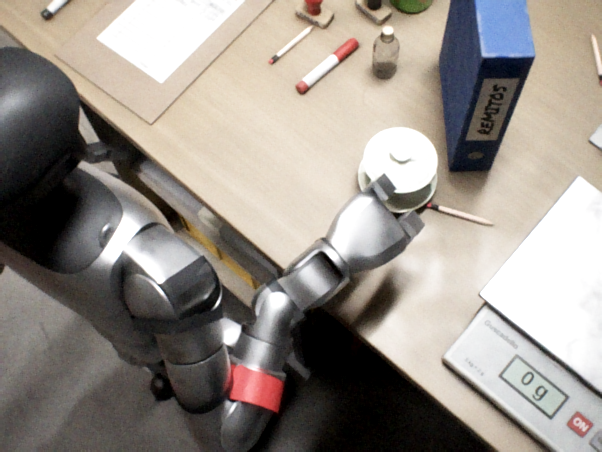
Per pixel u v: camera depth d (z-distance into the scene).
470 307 1.045
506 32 0.871
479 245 1.079
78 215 0.742
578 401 0.948
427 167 1.042
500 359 0.978
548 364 0.965
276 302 0.843
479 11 0.884
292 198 1.119
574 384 0.954
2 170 0.594
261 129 1.166
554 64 1.192
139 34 1.241
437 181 1.121
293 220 1.106
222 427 0.820
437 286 1.058
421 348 1.026
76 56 1.230
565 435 0.942
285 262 1.081
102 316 0.801
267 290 0.851
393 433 1.758
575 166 1.121
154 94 1.194
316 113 1.173
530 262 0.999
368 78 1.194
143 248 0.748
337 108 1.175
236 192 1.127
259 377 0.832
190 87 1.201
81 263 0.740
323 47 1.220
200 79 1.206
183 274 0.745
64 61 1.227
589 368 0.941
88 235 0.743
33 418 1.802
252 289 1.782
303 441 1.760
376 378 1.810
